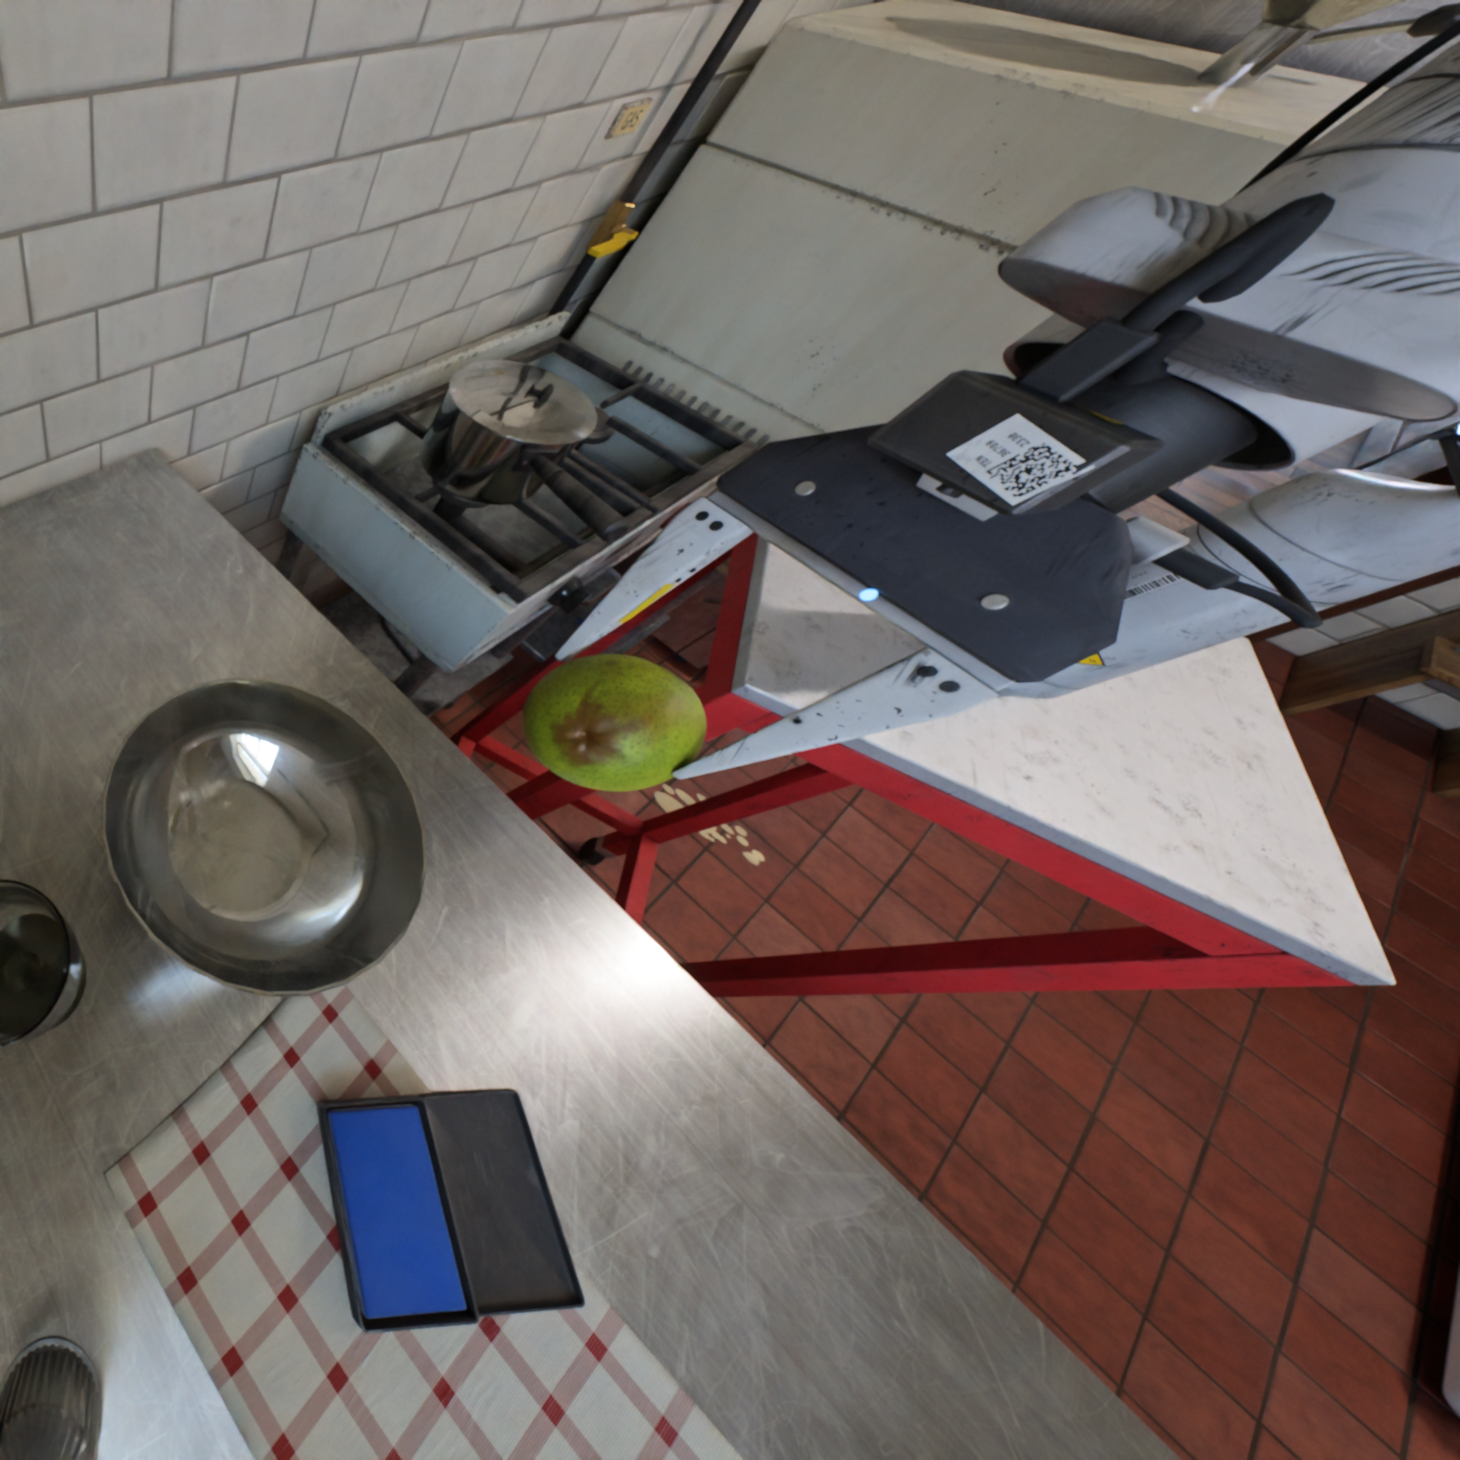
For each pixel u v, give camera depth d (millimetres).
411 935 443
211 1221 351
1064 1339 990
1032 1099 1174
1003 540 194
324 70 517
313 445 835
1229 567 431
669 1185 370
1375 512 380
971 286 729
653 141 864
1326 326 129
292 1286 338
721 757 259
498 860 476
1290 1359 990
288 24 473
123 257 544
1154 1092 1189
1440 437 368
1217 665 571
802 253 828
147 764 462
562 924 452
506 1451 308
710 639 1606
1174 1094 1189
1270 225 130
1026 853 501
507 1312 329
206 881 454
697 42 757
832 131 761
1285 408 153
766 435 945
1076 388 155
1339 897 451
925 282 756
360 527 818
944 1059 1205
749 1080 402
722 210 873
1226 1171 1124
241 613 602
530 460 679
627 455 992
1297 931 436
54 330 561
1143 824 477
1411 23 620
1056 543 186
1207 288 137
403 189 669
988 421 158
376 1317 323
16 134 428
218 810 485
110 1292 334
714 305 926
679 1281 347
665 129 814
